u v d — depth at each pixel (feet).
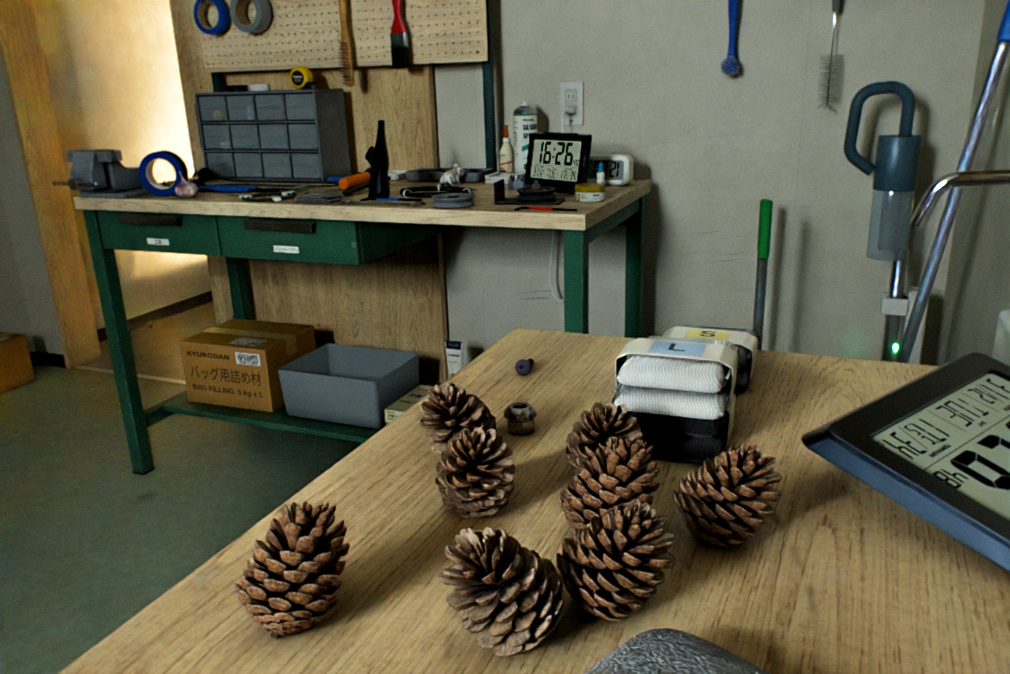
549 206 5.919
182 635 1.255
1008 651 1.164
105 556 6.773
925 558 1.389
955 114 6.420
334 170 8.018
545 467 1.756
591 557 1.200
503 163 7.528
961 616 1.240
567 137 6.435
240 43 8.266
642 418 1.780
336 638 1.237
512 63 7.673
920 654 1.163
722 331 2.284
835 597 1.295
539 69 7.591
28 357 10.840
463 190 6.437
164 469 8.286
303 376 7.716
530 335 2.656
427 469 1.765
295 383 7.787
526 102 7.308
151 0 12.885
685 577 1.358
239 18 7.987
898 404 1.644
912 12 6.329
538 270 8.204
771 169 7.068
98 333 12.528
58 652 5.631
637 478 1.413
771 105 6.916
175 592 1.363
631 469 1.404
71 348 11.363
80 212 12.047
